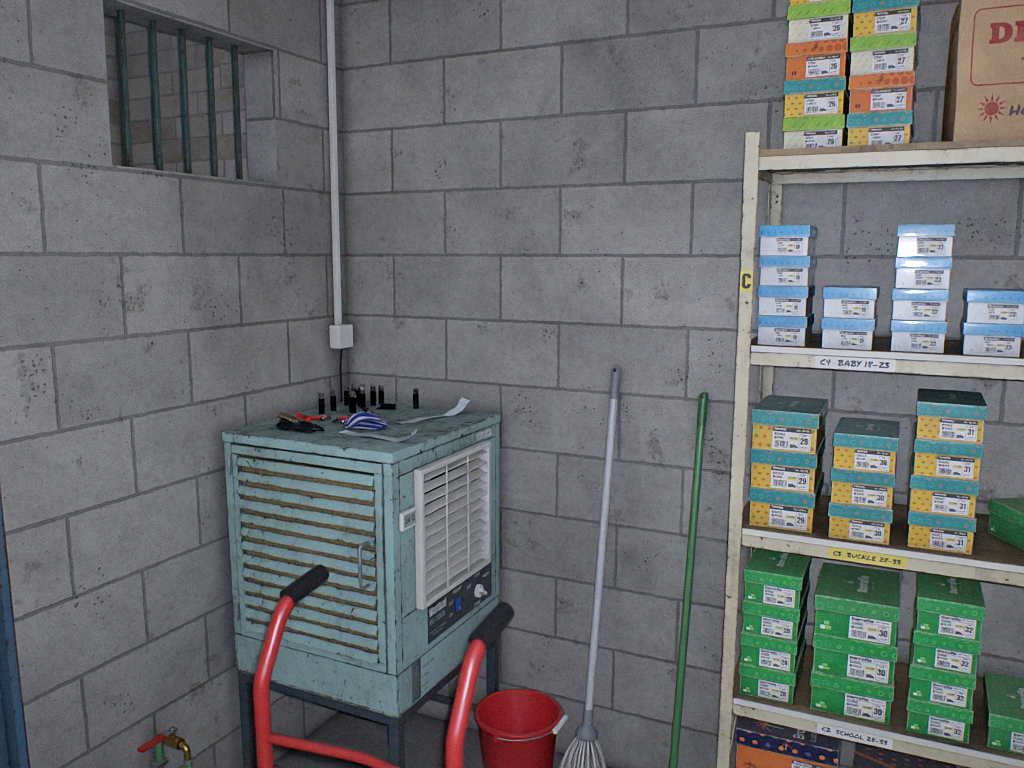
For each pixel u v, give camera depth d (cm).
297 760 274.7
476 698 291.4
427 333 279.7
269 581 237.3
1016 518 186.8
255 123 257.0
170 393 224.5
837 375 224.4
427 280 276.9
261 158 257.8
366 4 272.8
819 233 221.5
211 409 238.3
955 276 208.6
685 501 248.1
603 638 266.3
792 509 198.5
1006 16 165.5
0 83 176.4
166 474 225.1
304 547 229.6
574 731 275.8
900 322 182.2
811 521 197.0
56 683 198.6
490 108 258.4
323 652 233.1
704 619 250.5
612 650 265.5
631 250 244.9
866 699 196.4
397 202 277.9
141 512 218.4
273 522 234.2
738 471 199.6
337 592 227.3
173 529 228.6
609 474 249.6
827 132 191.4
